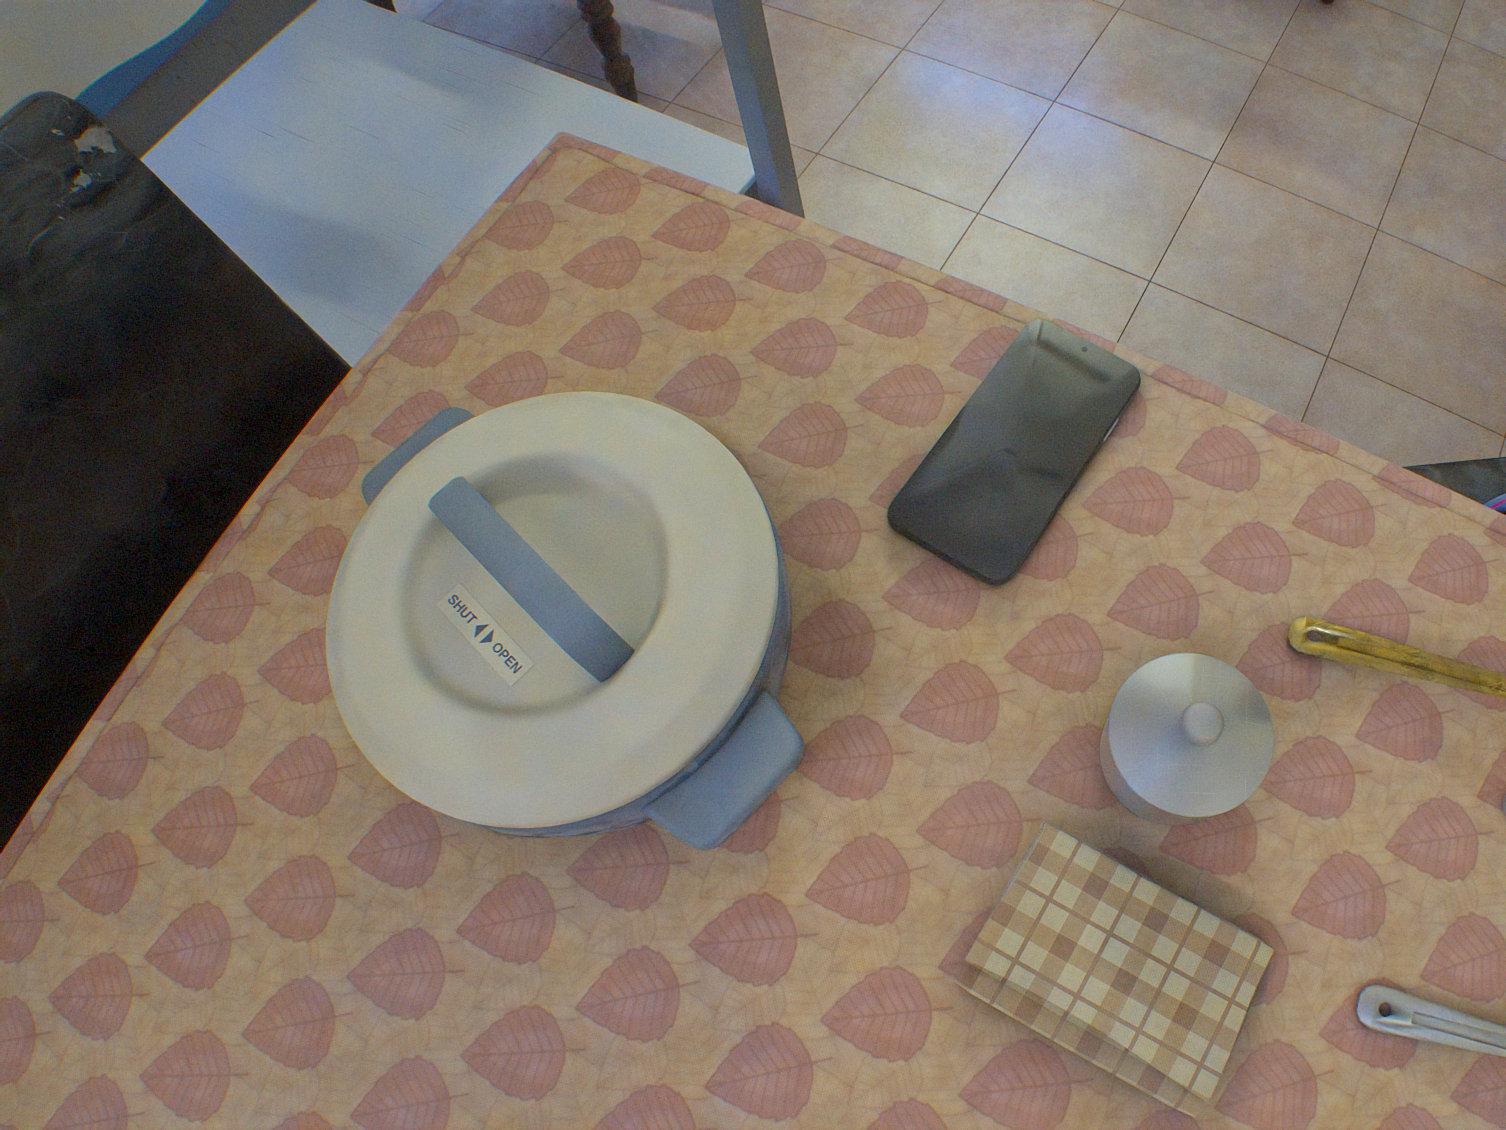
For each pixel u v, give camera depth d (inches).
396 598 14.15
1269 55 65.61
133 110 19.26
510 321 20.10
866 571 18.44
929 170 59.98
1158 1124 15.31
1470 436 54.99
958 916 16.33
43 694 17.02
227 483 19.10
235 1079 14.64
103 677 18.14
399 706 13.60
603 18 54.06
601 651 13.57
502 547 13.50
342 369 20.49
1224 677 15.97
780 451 19.27
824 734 17.32
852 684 17.67
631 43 63.37
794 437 19.39
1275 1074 15.66
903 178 59.64
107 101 18.36
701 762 14.49
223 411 18.31
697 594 14.43
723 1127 14.98
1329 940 16.47
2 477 14.88
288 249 45.17
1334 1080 15.66
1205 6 67.19
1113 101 63.00
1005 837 16.84
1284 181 61.20
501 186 46.93
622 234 21.05
